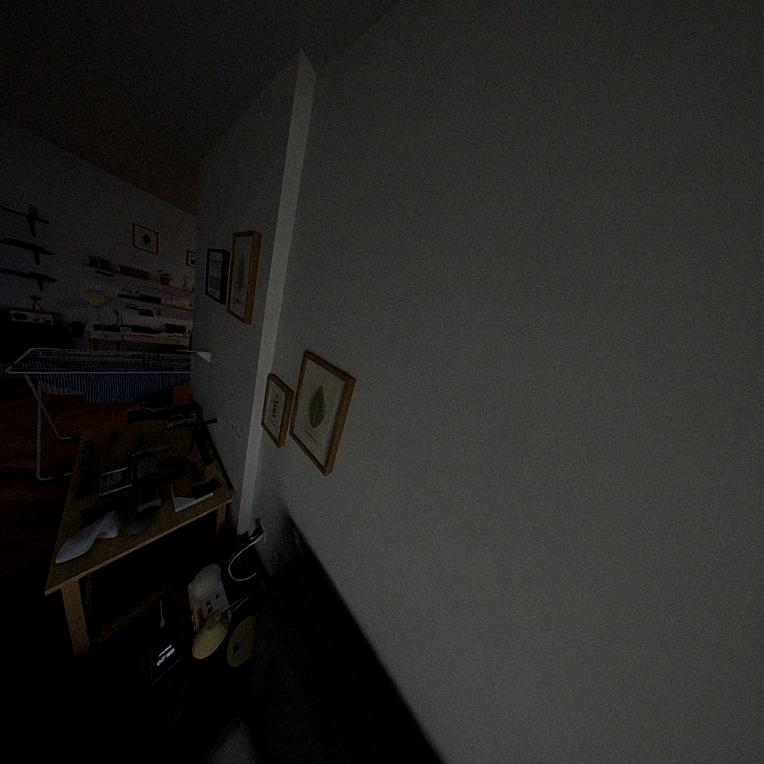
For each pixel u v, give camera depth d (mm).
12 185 1899
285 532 851
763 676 199
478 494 366
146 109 1051
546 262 298
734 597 209
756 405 199
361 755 390
